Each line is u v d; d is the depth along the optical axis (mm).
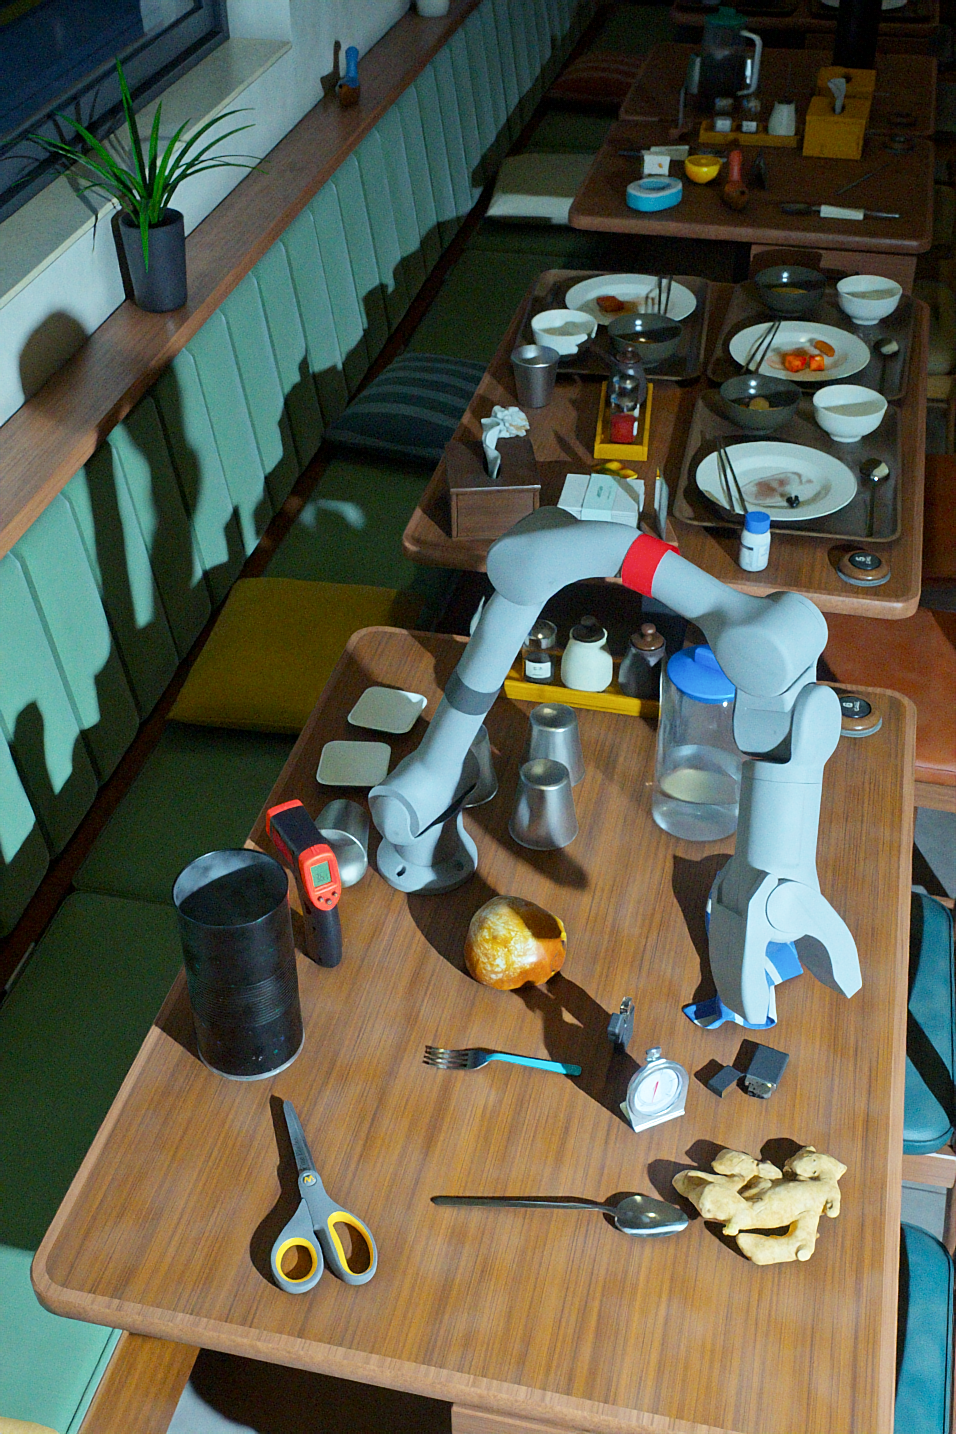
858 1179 1408
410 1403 2028
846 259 3124
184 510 2449
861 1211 1382
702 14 4332
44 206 2354
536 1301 1319
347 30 3317
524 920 1576
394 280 3345
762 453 2388
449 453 2271
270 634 2379
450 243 3864
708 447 2440
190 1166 1428
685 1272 1338
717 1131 1450
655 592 1323
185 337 2378
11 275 2155
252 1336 1298
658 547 1318
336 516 2857
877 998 1572
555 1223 1377
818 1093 1482
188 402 2436
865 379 2611
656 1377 1266
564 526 1350
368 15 3440
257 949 1405
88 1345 1605
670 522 2277
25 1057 1895
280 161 2925
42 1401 1559
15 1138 1804
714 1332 1295
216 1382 2054
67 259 2258
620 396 2399
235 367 2613
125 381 2233
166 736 2370
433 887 1689
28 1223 1718
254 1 2981
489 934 1572
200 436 2476
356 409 2987
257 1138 1451
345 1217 1371
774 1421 1236
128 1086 1500
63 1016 1944
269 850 1751
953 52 4999
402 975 1605
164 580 2382
